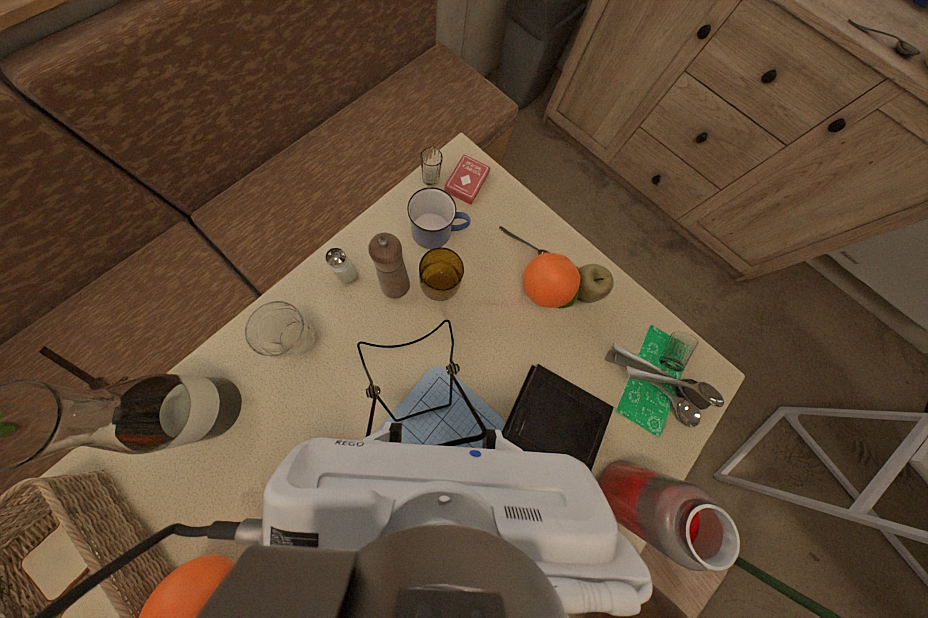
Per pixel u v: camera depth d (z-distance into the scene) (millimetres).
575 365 565
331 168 958
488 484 178
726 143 1136
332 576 87
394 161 985
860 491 1289
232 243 868
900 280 1299
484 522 152
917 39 815
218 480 469
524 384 540
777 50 900
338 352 534
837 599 1174
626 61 1185
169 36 615
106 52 569
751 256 1357
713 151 1181
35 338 761
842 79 855
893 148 880
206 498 462
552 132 1646
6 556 421
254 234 880
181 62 655
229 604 78
